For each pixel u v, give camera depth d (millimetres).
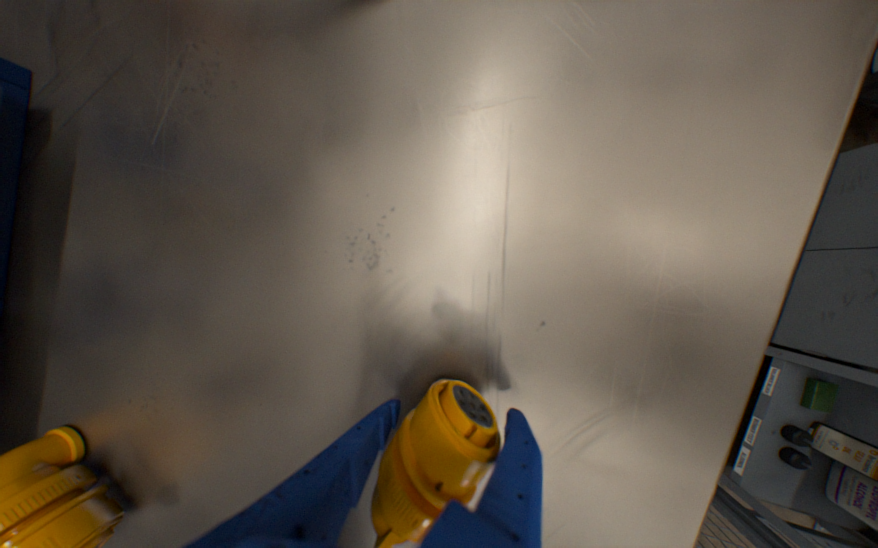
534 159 100
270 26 110
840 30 87
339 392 114
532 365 104
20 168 129
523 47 99
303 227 113
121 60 119
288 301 115
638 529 102
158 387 125
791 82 90
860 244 691
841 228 734
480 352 106
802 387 780
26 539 101
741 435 915
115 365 127
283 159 112
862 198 709
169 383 124
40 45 124
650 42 94
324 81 109
